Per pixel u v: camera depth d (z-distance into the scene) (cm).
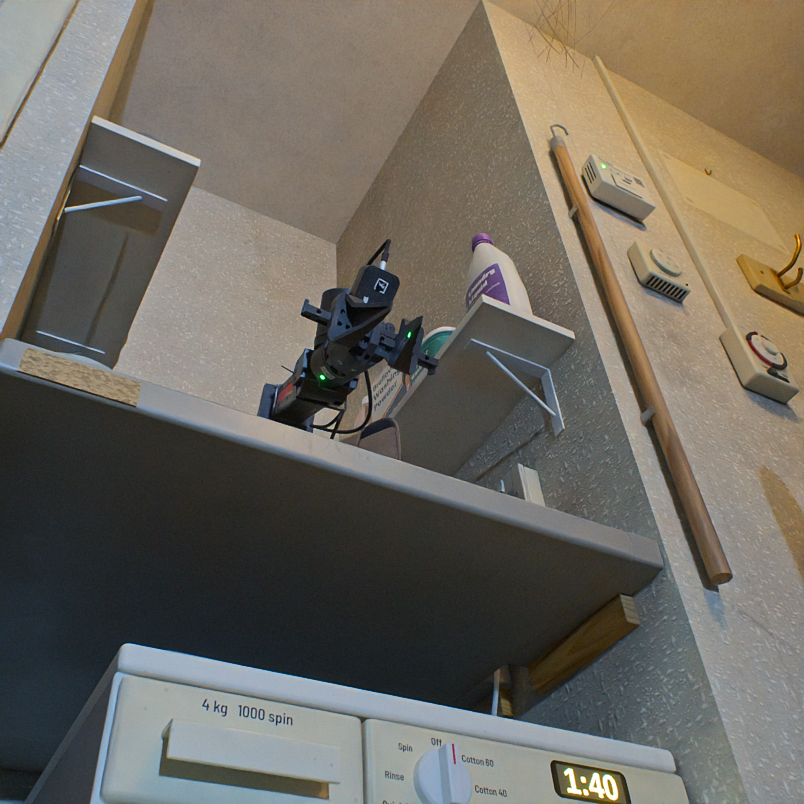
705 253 155.0
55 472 72.3
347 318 95.2
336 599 88.6
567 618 93.7
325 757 58.8
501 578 87.4
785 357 140.7
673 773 77.9
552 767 70.6
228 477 73.9
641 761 76.4
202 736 55.6
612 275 120.7
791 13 200.6
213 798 55.8
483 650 97.8
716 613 86.1
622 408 103.8
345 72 205.1
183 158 102.2
